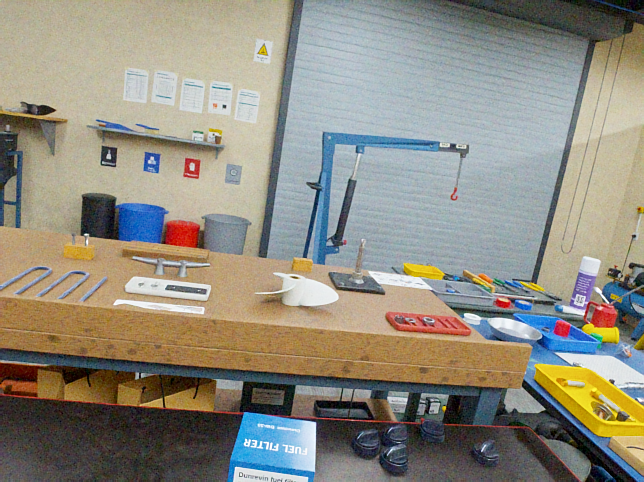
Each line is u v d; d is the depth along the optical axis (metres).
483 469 0.758
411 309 1.242
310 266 1.453
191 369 0.861
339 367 0.872
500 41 4.403
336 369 0.872
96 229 4.001
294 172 4.399
